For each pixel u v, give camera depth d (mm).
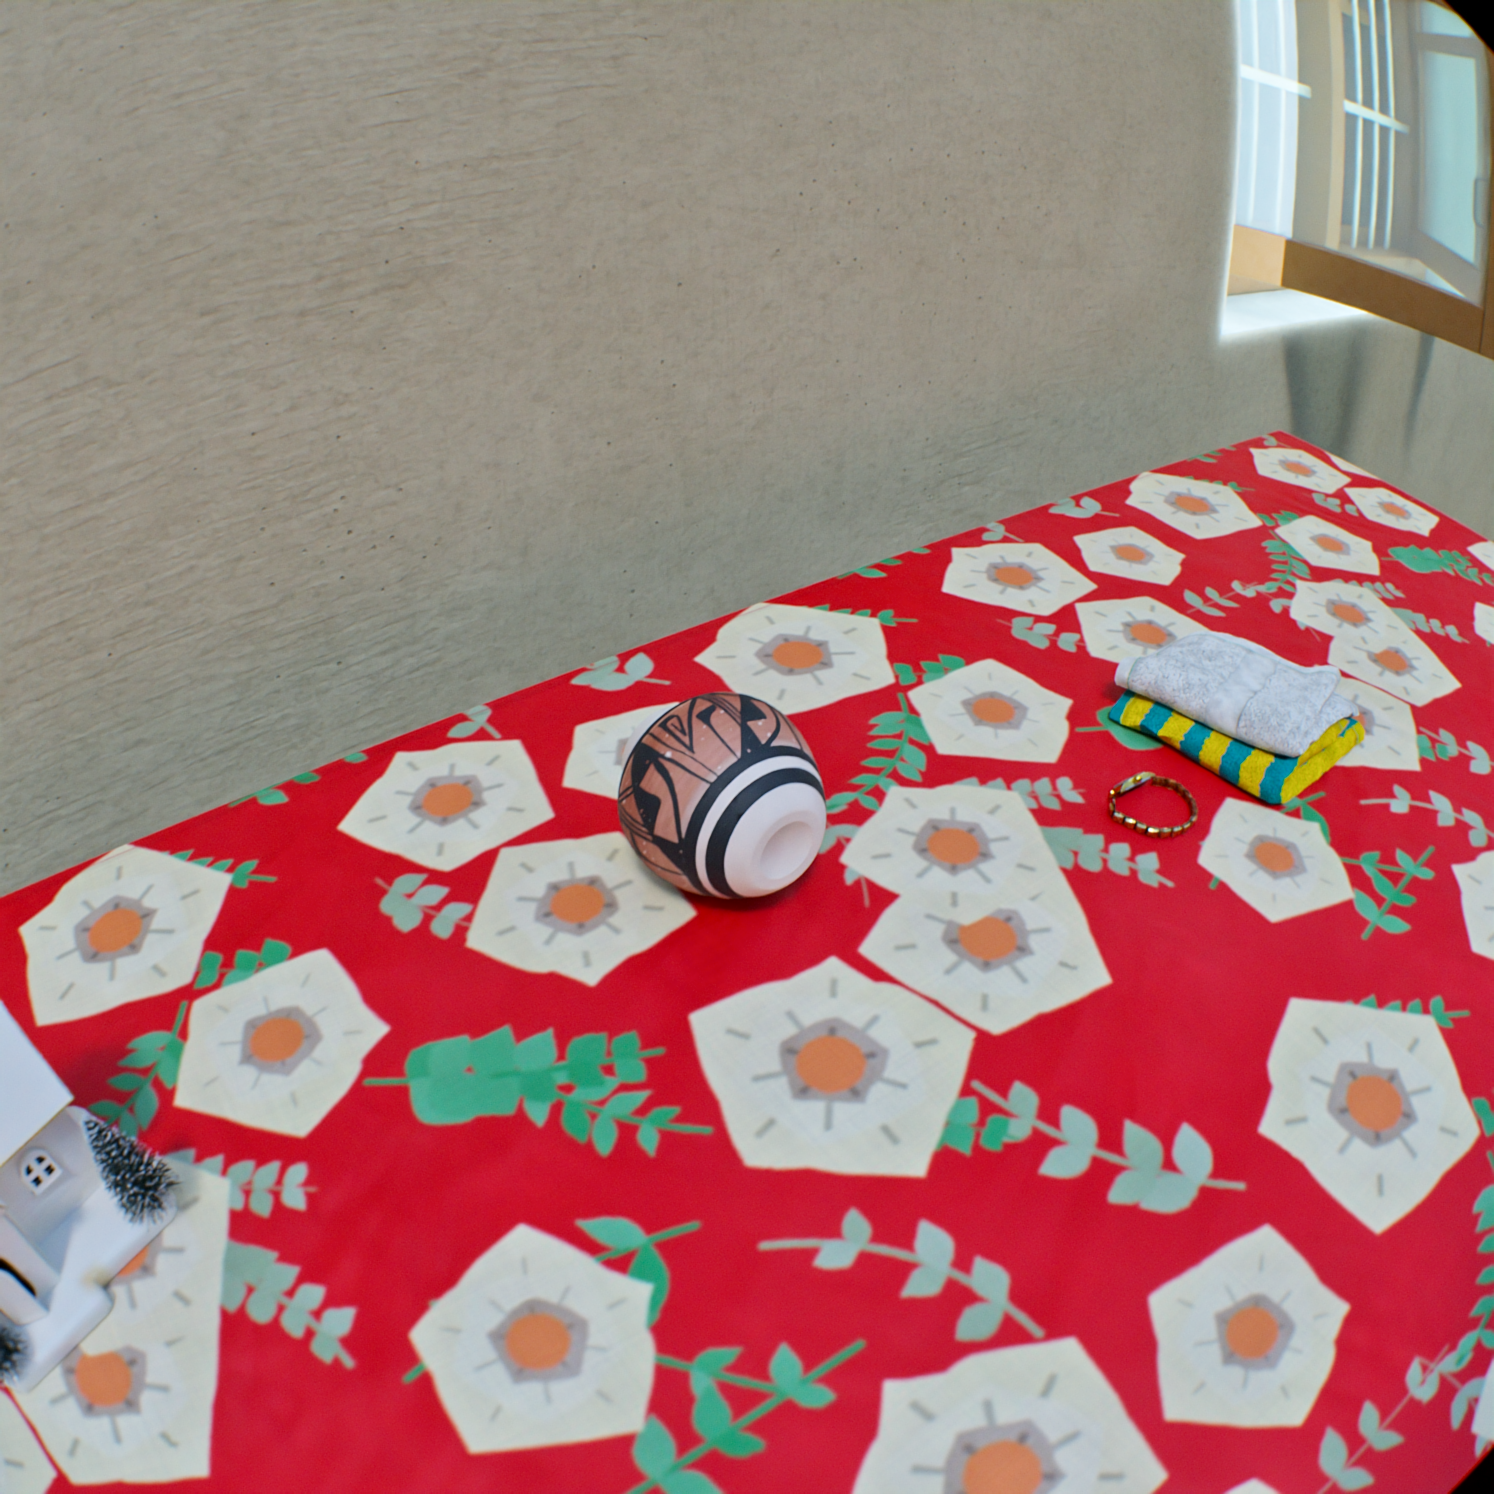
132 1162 368
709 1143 434
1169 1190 402
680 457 820
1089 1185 408
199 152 502
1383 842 558
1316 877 540
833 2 671
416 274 626
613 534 821
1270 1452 297
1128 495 921
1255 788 587
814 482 914
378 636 745
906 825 586
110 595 610
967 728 653
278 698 721
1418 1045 443
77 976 502
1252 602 773
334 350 621
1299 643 727
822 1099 450
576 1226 404
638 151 663
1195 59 906
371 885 557
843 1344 361
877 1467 320
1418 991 470
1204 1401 323
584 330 716
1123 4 814
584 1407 343
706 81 659
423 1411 338
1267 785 581
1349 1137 409
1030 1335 358
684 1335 366
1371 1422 293
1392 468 1740
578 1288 382
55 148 444
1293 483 961
